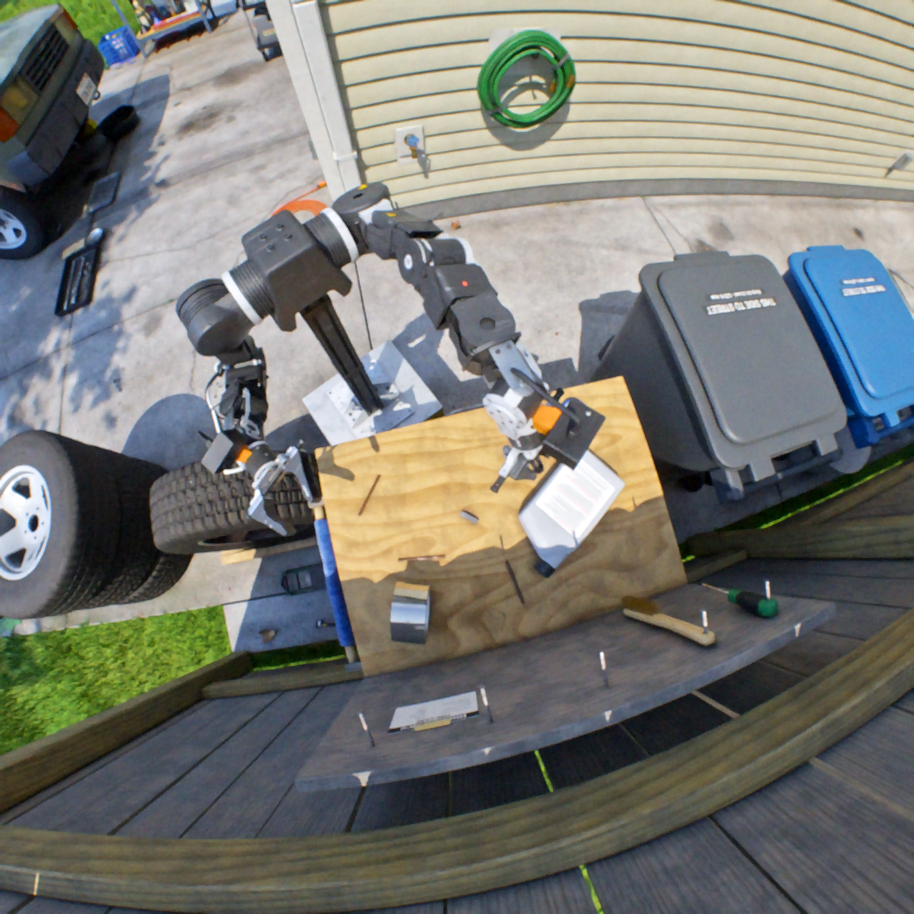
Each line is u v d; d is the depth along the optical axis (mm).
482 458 861
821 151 1709
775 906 172
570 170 1810
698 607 615
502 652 729
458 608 791
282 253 502
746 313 816
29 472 1031
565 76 1195
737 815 274
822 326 853
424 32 1017
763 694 454
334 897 274
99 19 3293
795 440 767
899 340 809
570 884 265
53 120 1543
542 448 437
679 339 824
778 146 1685
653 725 498
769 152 1730
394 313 1864
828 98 1334
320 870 300
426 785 501
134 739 779
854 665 363
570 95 1277
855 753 271
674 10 985
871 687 310
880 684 308
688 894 214
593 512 774
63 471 989
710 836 264
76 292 1955
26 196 1744
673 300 822
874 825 191
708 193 2086
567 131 1550
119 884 265
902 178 1923
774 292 834
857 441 851
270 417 1752
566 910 237
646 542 815
